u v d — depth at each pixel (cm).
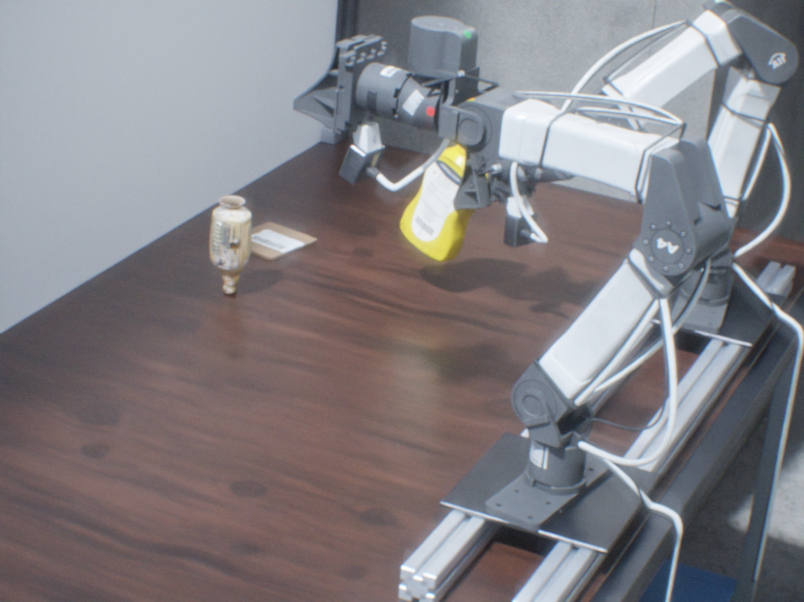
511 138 193.0
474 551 200.4
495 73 327.6
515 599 187.3
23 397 227.0
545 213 299.0
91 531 199.9
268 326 251.6
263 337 248.4
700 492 224.0
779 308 271.4
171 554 197.2
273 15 293.8
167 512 205.1
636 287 190.8
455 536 197.9
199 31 272.9
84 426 221.6
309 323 253.6
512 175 245.1
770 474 309.3
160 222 276.3
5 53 228.1
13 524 199.7
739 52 240.4
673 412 187.3
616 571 201.8
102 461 214.2
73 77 244.1
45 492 206.6
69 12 239.2
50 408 225.0
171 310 253.8
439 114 198.8
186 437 221.3
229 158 292.0
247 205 291.8
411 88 199.6
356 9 315.5
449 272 273.7
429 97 198.3
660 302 188.1
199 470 214.3
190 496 208.7
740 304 259.8
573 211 300.9
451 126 195.2
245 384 235.3
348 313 257.6
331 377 239.1
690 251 183.7
